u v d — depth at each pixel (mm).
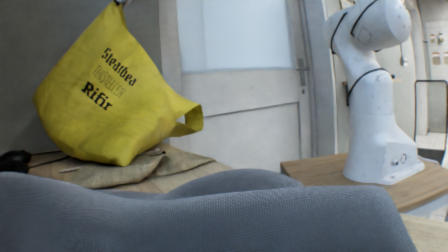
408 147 465
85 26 617
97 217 93
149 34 732
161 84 561
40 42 541
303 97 1383
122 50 494
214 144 1081
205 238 79
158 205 94
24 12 498
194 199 94
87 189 121
